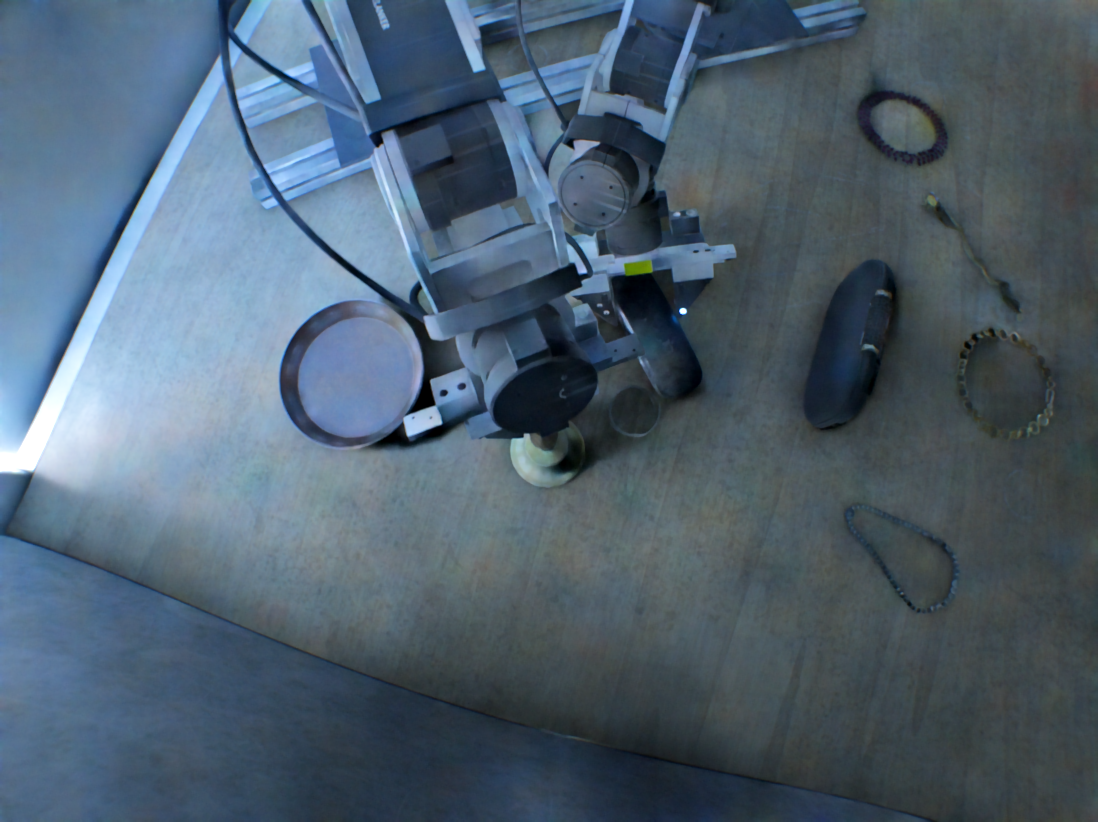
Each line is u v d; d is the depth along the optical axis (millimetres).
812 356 649
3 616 420
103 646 419
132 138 666
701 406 635
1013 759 550
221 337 650
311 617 582
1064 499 613
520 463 608
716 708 565
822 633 581
